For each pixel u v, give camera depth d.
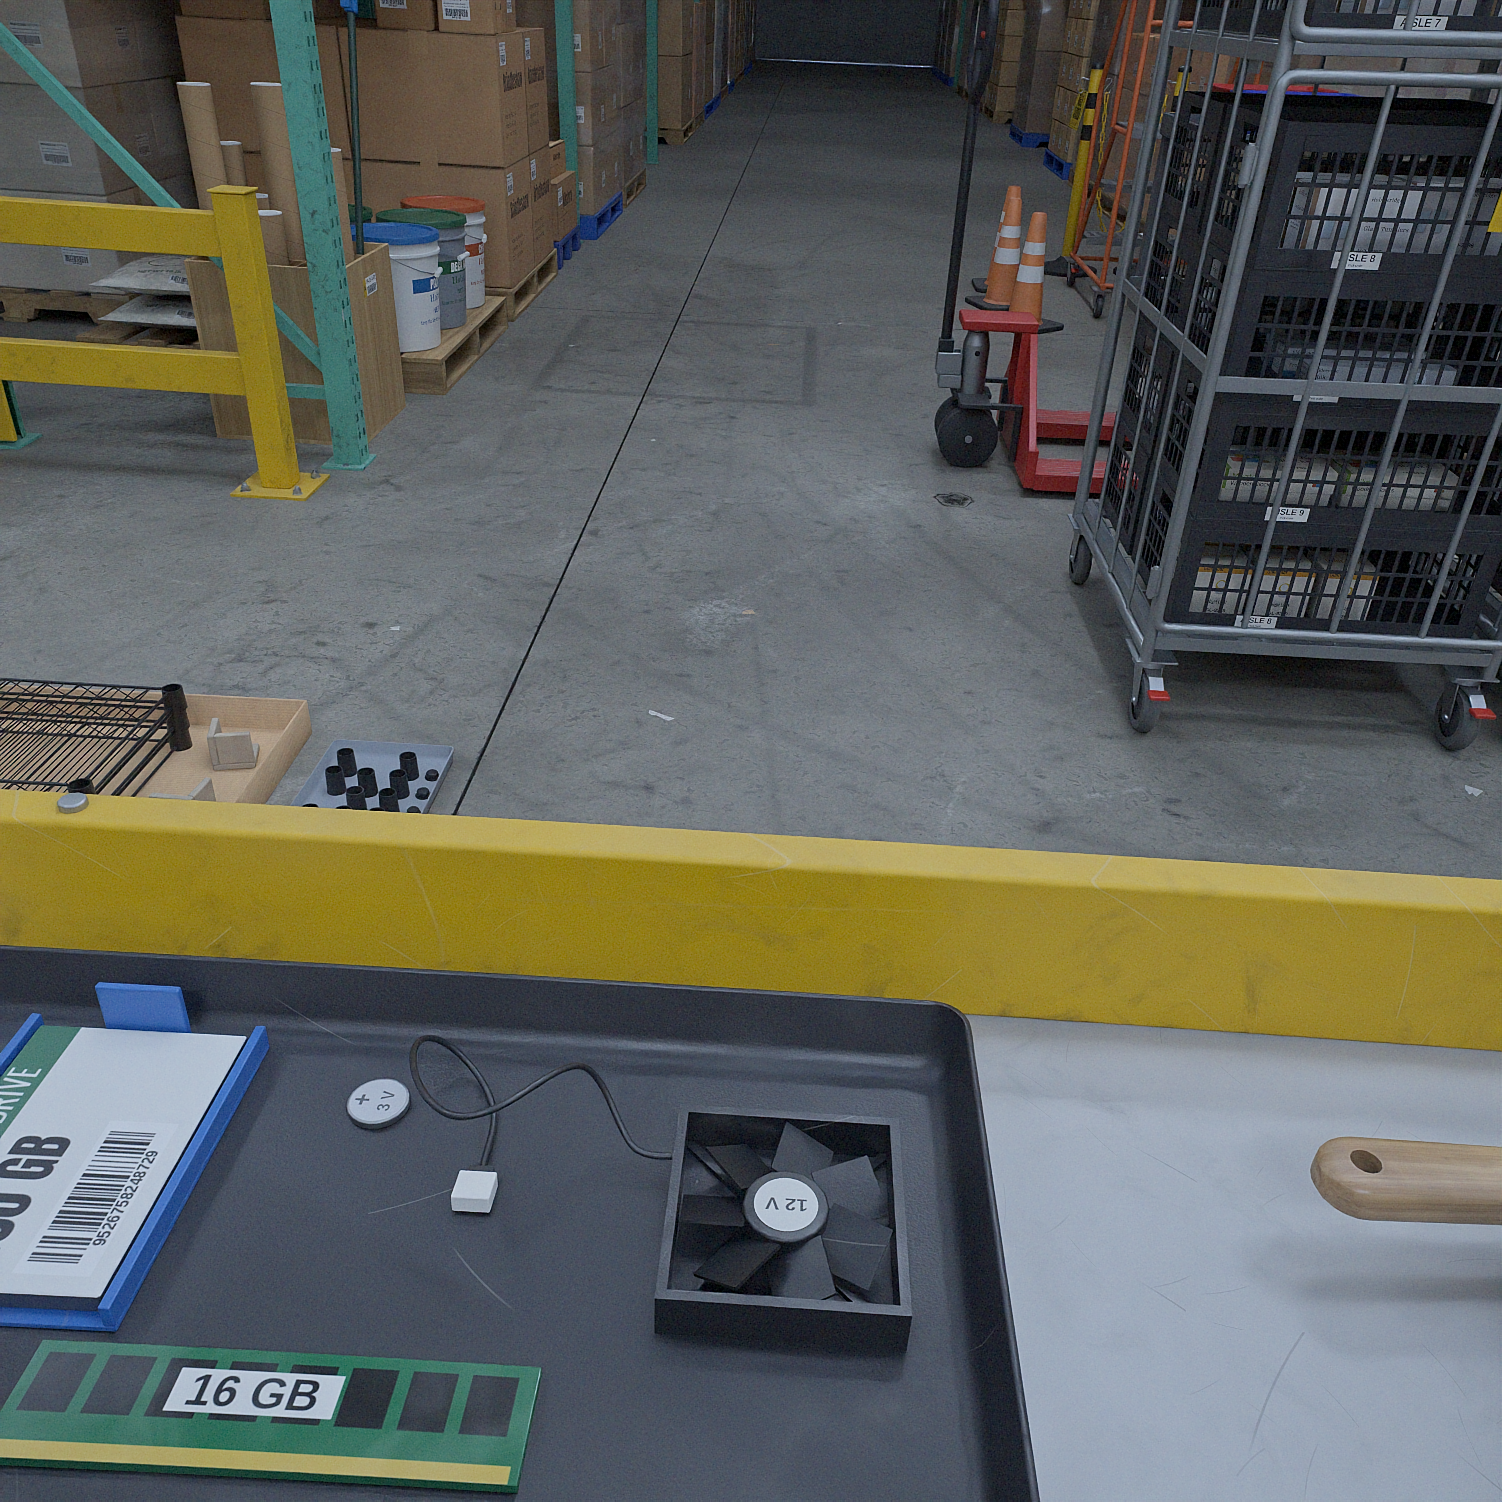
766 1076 0.440
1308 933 0.448
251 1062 0.428
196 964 0.443
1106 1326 0.368
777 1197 0.380
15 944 0.479
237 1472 0.318
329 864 0.453
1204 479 2.289
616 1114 0.399
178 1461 0.318
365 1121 0.412
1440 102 2.594
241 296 3.217
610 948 0.467
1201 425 2.178
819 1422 0.336
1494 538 2.323
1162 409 2.587
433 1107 0.373
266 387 3.331
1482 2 2.017
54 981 0.448
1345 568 2.364
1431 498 2.388
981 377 3.815
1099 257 6.341
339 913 0.465
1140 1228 0.398
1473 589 2.374
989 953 0.460
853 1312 0.347
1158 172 5.030
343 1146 0.408
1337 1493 0.331
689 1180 0.401
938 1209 0.395
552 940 0.466
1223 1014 0.469
